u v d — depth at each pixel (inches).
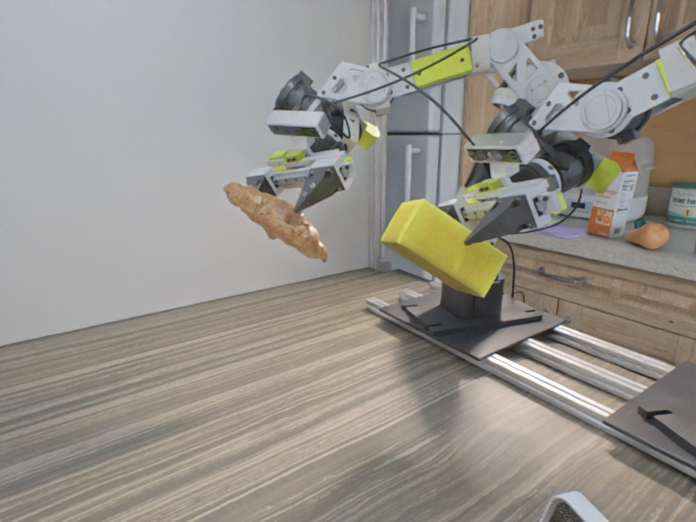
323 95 25.44
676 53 16.58
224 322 31.55
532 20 59.41
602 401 22.09
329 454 18.52
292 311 33.45
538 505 15.95
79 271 29.77
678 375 22.47
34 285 28.48
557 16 56.91
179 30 29.82
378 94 25.09
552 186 20.20
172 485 16.94
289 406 21.79
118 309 31.77
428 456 18.38
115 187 29.82
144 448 18.94
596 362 25.84
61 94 26.96
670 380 22.02
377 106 25.63
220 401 22.23
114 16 27.57
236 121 33.46
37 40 25.73
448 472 17.51
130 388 23.41
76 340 28.91
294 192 37.72
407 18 55.08
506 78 24.46
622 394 22.24
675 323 42.35
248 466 17.88
